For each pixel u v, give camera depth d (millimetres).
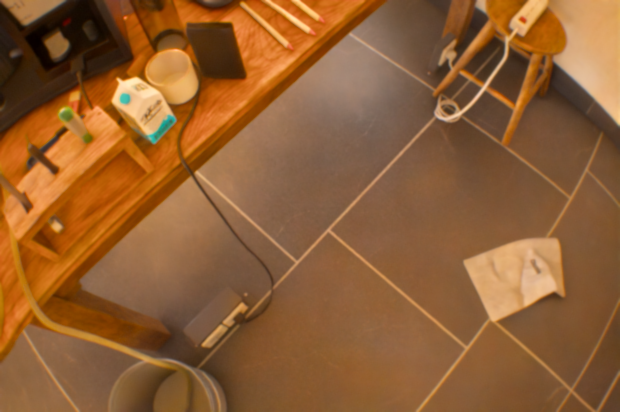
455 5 1539
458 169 1533
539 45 1171
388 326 1343
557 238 1421
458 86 1665
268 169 1566
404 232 1455
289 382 1295
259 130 1629
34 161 727
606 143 1553
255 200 1522
